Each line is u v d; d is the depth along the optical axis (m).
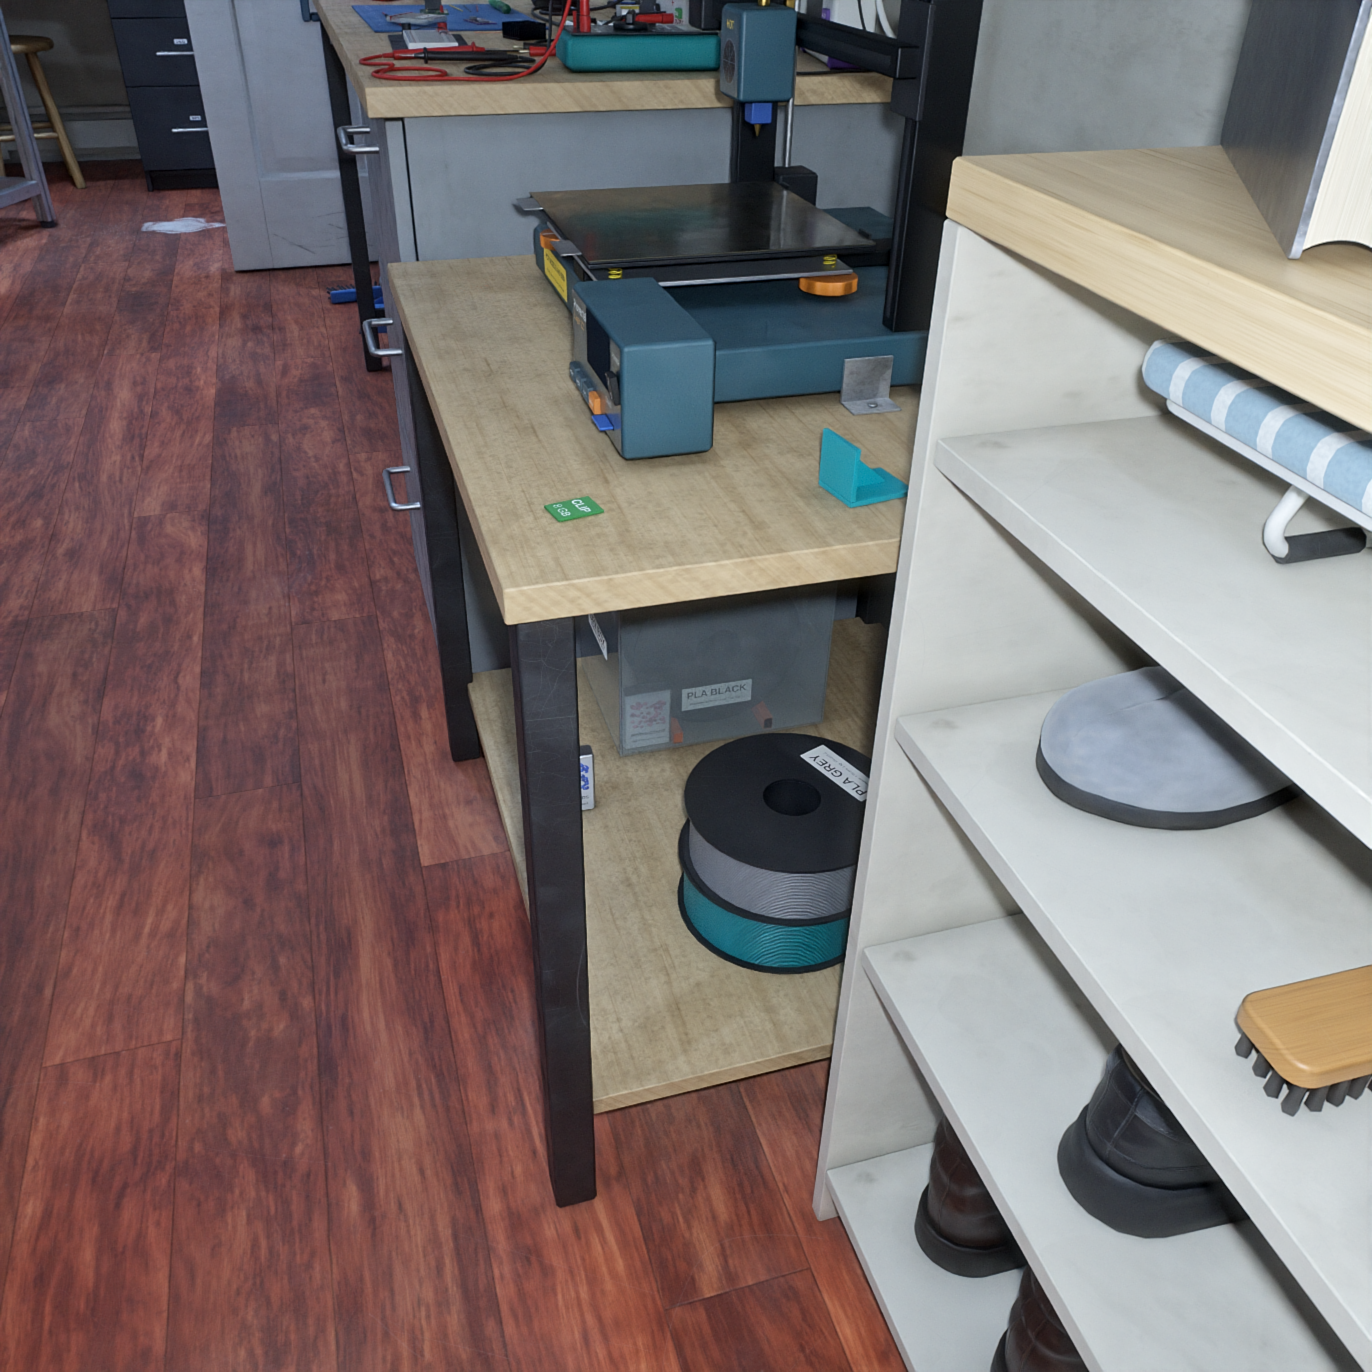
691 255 0.916
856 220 1.210
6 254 3.484
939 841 0.807
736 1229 1.026
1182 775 0.632
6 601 1.866
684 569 0.709
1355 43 0.381
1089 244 0.478
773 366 0.896
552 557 0.714
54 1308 0.960
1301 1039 0.488
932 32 0.791
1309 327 0.378
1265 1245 0.665
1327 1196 0.470
